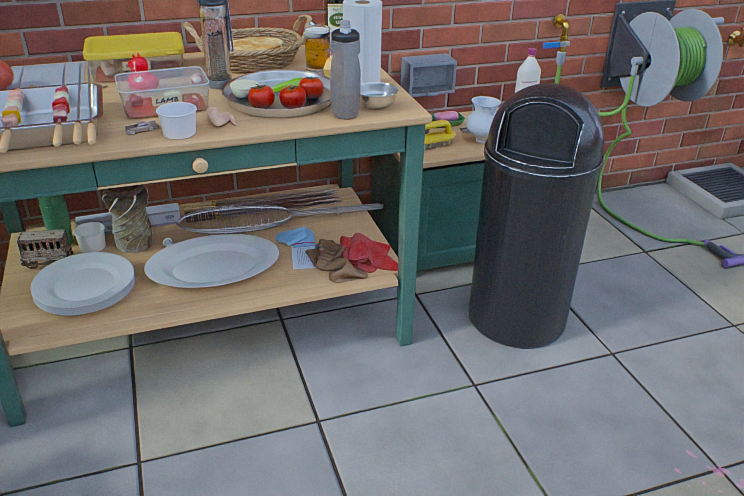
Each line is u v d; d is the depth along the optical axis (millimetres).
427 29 2413
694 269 2542
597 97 2788
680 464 1784
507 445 1825
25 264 2014
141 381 1998
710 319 2295
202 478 1718
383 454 1792
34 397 1938
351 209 2339
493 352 2134
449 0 2383
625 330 2237
